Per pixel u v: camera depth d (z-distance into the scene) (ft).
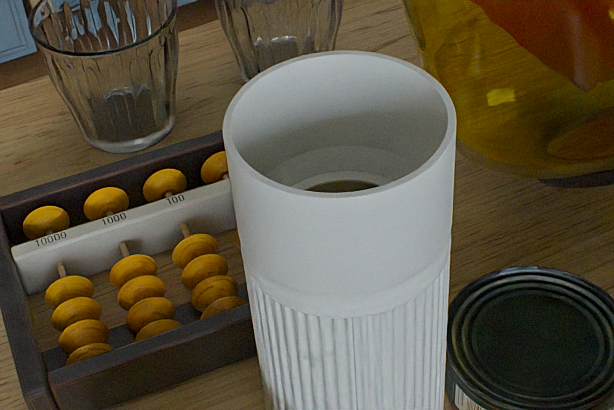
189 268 1.719
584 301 1.605
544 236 1.843
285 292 1.232
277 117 1.304
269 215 1.145
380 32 2.316
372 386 1.327
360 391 1.331
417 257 1.195
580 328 1.569
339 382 1.313
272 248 1.183
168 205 1.803
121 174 1.880
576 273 1.777
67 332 1.631
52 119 2.166
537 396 1.485
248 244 1.229
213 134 1.932
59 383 1.545
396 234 1.147
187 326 1.607
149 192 1.886
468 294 1.626
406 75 1.255
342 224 1.118
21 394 1.665
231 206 1.848
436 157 1.128
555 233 1.847
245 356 1.666
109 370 1.564
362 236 1.133
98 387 1.578
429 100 1.241
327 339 1.260
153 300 1.661
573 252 1.812
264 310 1.301
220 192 1.821
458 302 1.617
